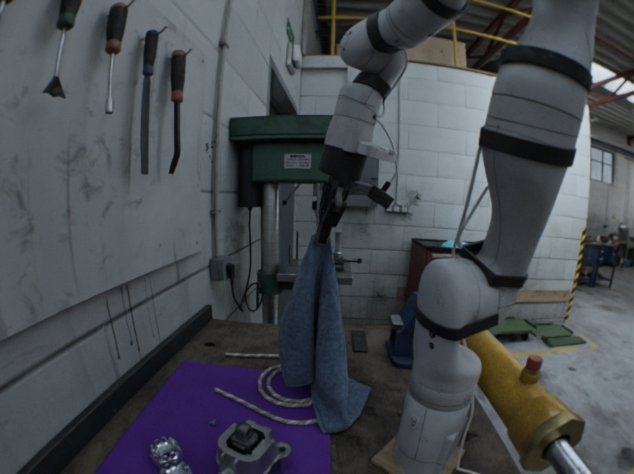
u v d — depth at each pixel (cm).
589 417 122.9
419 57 254.3
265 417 47.1
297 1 189.4
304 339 50.2
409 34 28.5
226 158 98.1
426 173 255.5
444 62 253.8
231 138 97.5
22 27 15.6
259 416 47.3
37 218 27.1
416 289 239.6
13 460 17.8
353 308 288.1
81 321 37.7
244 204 108.4
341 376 46.9
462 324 27.1
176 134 54.3
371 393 55.7
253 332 81.8
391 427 45.5
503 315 28.3
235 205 111.6
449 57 252.0
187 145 66.8
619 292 374.8
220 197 96.2
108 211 41.9
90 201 37.3
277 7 135.7
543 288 268.9
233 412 47.6
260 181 104.3
